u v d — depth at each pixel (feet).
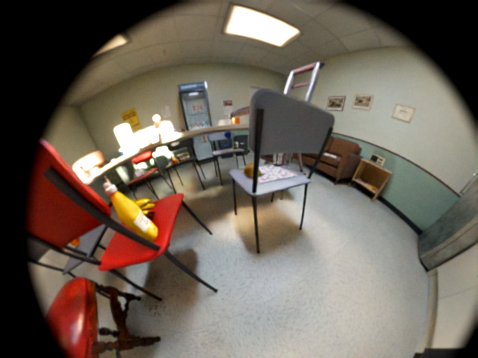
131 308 1.094
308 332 1.250
